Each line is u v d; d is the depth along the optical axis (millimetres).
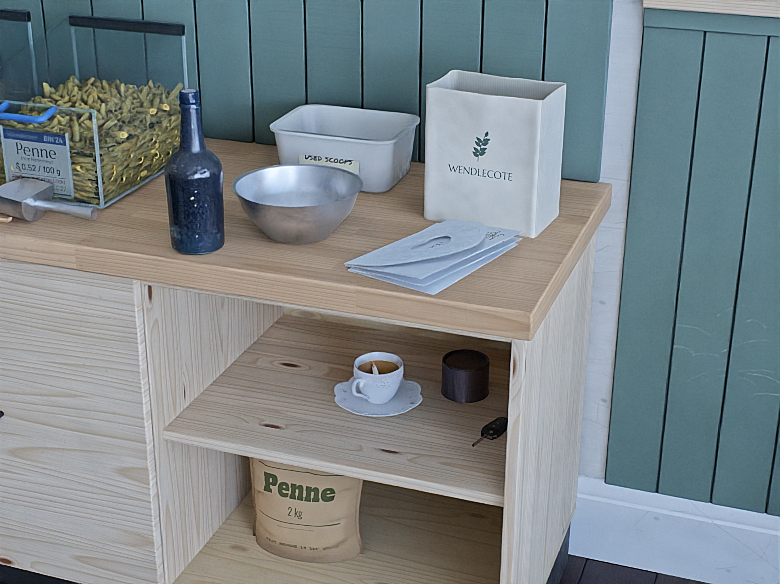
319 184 1873
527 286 1656
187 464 2047
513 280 1673
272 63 2140
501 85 1855
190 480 2066
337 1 2059
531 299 1618
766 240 1997
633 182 2035
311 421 1973
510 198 1805
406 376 2112
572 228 1848
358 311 1663
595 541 2307
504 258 1742
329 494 2064
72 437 1959
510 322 1594
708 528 2219
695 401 2144
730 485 2181
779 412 2105
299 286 1679
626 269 2095
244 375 2112
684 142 1982
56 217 1877
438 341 2233
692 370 2124
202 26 2158
